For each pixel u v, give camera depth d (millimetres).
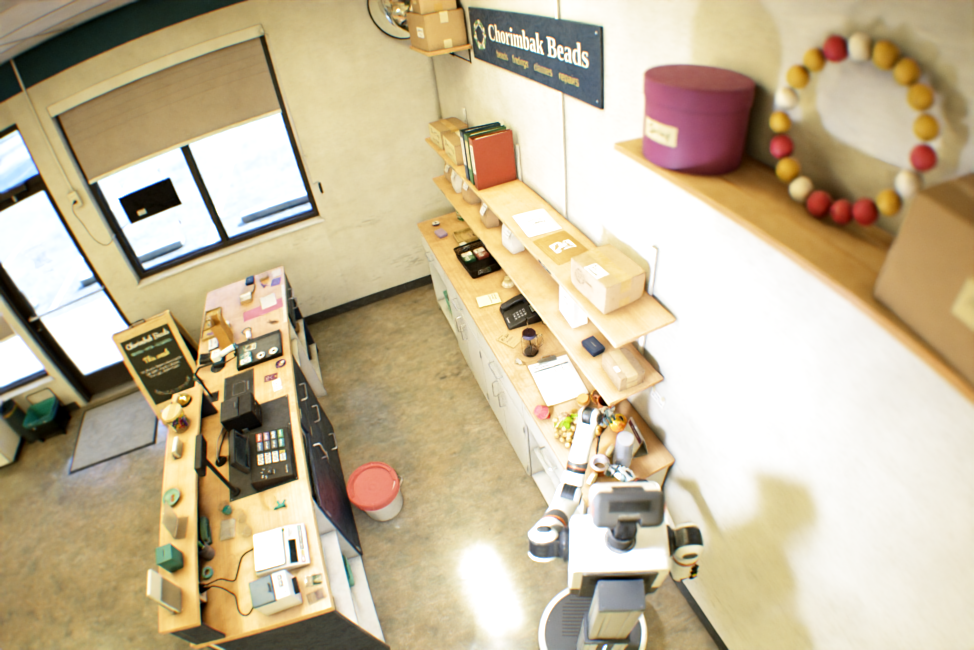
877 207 704
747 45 937
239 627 1501
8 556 2473
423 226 3675
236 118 3078
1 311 2892
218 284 3718
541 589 2371
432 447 3181
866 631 1014
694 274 1458
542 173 2295
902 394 830
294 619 1542
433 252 3396
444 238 3502
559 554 1320
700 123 921
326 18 2894
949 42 516
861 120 747
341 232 3931
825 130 837
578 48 1574
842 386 999
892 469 887
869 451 950
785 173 856
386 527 2746
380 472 2793
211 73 2821
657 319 1620
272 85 3054
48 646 1993
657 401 1949
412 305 4381
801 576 1287
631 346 1969
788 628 1397
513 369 2454
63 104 2405
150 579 1276
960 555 707
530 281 2380
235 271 3721
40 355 3266
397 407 3480
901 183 634
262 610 1499
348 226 3925
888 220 765
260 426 2286
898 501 879
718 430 1578
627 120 1502
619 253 1737
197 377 2350
